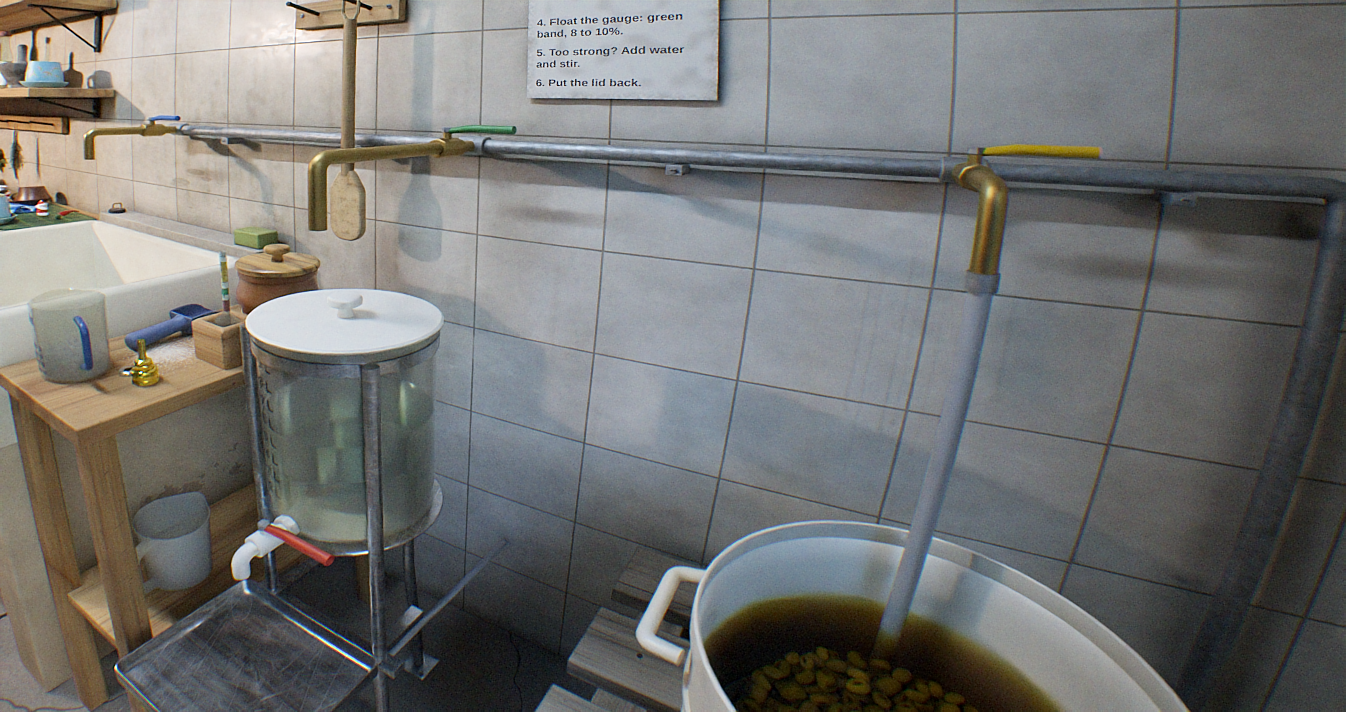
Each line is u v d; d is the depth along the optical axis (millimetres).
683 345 795
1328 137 440
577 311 879
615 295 847
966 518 605
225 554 866
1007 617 438
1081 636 386
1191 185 474
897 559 510
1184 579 490
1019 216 584
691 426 790
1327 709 419
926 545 463
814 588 534
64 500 834
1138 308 524
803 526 536
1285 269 459
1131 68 523
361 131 1082
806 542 534
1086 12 541
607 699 566
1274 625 448
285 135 1127
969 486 606
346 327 673
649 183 815
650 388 821
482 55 944
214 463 1070
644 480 827
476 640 951
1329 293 418
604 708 536
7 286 1268
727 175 759
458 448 1008
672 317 803
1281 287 460
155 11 1428
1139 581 511
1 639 881
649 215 817
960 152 615
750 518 744
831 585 531
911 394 643
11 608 804
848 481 678
